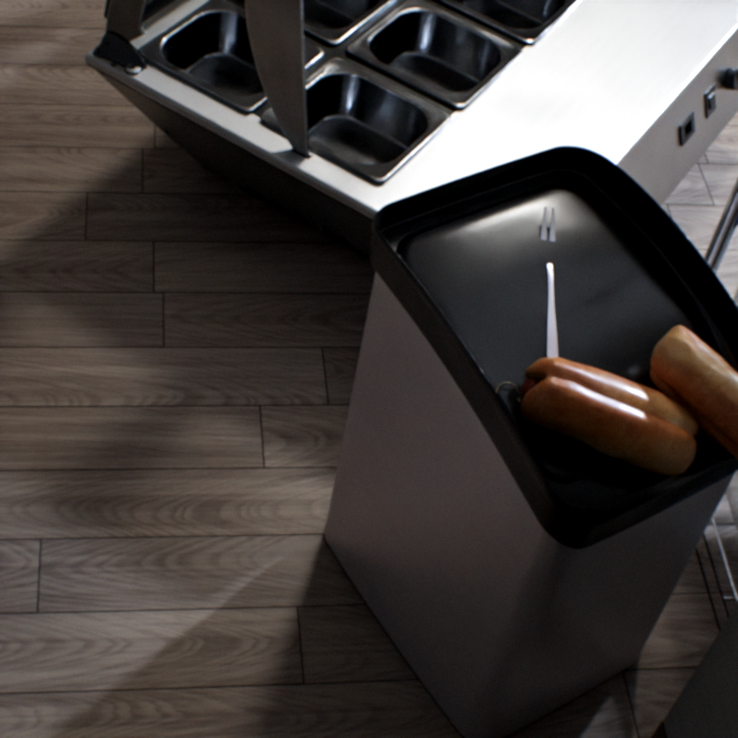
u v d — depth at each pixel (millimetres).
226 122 1607
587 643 1294
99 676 1354
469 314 1133
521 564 1140
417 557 1300
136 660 1370
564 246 1195
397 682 1393
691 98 1811
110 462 1523
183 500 1503
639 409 1075
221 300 1702
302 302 1718
